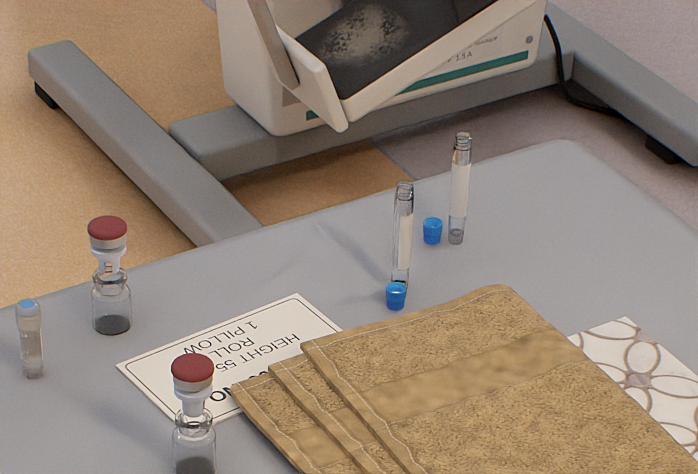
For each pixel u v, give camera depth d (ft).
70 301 3.942
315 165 7.581
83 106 7.504
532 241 4.150
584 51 7.924
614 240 4.162
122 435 3.624
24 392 3.714
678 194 7.494
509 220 4.210
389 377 3.687
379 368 3.710
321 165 7.582
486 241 4.146
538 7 7.554
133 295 3.963
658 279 4.056
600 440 3.559
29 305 3.655
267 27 6.450
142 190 7.251
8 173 7.485
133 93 7.972
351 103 6.591
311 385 3.685
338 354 3.736
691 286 4.040
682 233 4.191
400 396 3.644
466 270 4.061
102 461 3.566
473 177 4.339
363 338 3.775
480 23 6.689
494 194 4.288
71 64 7.734
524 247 4.132
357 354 3.740
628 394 3.677
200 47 8.283
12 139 7.677
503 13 6.718
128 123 7.395
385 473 3.495
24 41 8.291
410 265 4.070
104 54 8.218
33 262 7.032
